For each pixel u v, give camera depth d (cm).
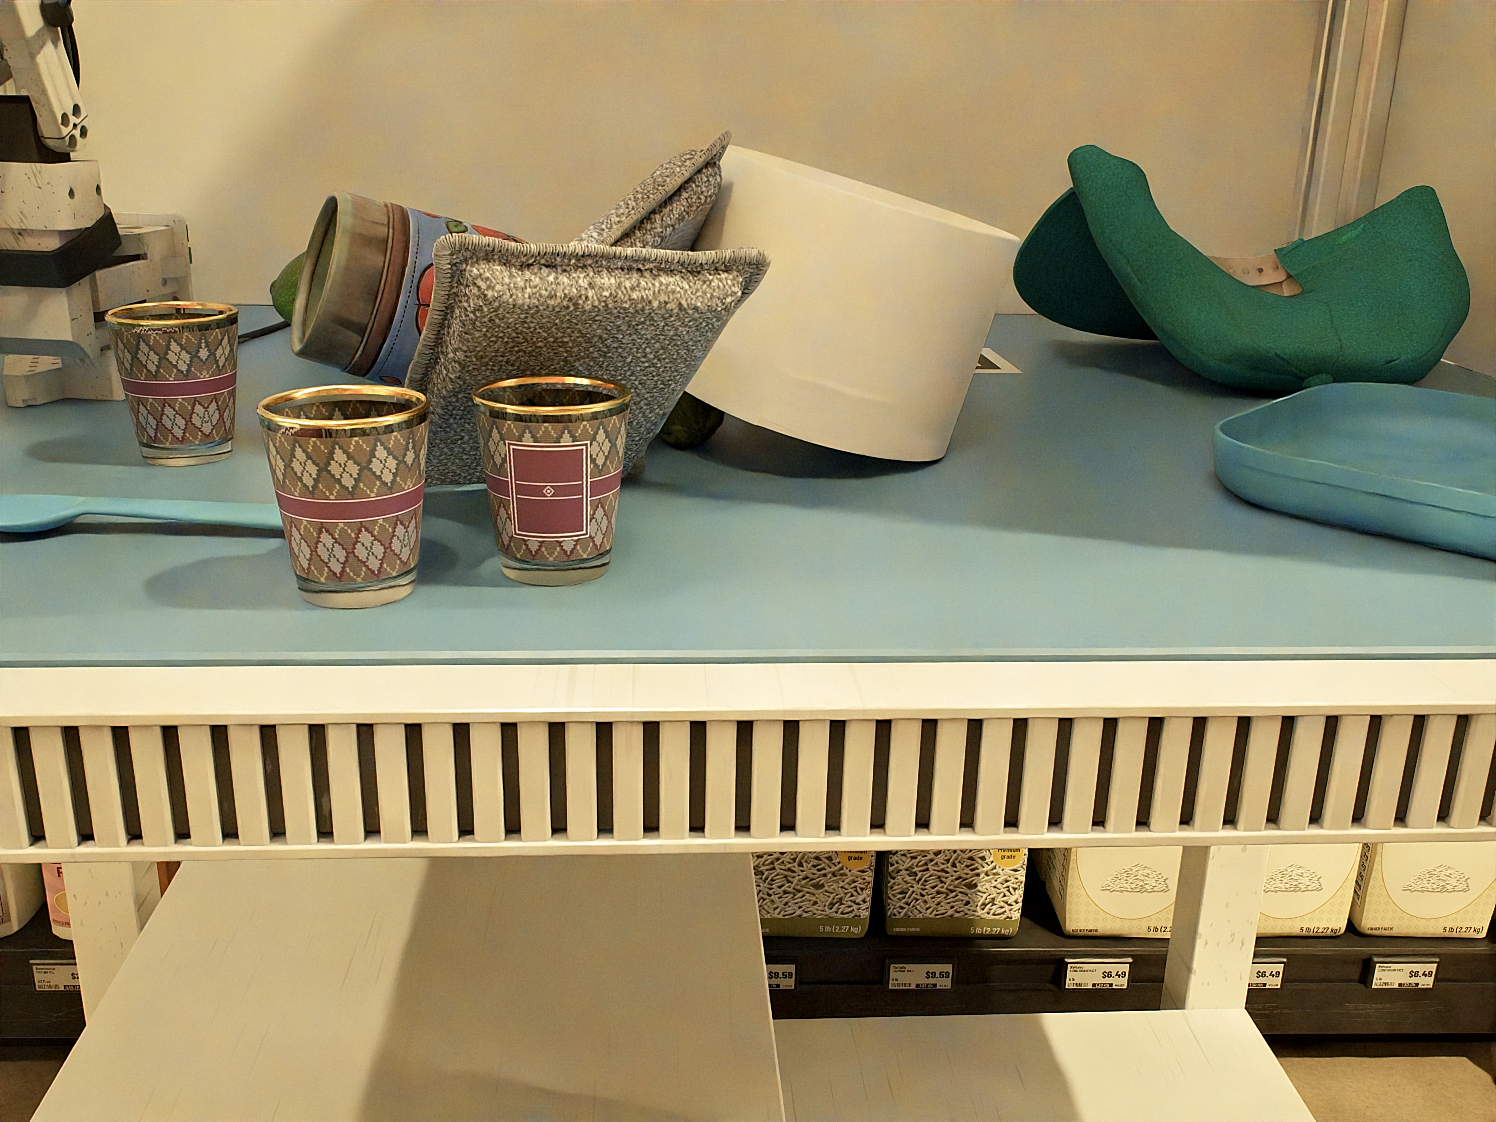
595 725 37.5
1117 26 92.6
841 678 39.3
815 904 135.0
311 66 90.1
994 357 83.0
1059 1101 101.0
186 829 37.9
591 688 38.3
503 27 90.2
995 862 134.1
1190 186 96.3
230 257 93.6
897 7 91.3
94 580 44.4
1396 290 75.1
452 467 50.5
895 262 53.8
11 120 61.0
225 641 40.0
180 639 40.1
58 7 59.1
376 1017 76.2
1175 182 96.2
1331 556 49.5
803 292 54.3
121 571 45.3
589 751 37.6
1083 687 39.1
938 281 54.7
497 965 80.9
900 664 40.3
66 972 131.3
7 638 39.9
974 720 38.4
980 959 135.6
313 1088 70.9
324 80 90.5
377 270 59.5
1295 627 43.0
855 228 53.3
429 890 88.1
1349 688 39.4
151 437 56.4
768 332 55.1
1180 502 55.4
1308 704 38.5
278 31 89.3
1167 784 39.1
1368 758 39.6
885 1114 99.3
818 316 54.4
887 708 37.6
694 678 39.1
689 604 43.6
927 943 136.4
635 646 40.4
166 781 37.2
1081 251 80.9
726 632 41.5
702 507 53.3
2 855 37.3
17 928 134.6
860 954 134.5
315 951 81.8
